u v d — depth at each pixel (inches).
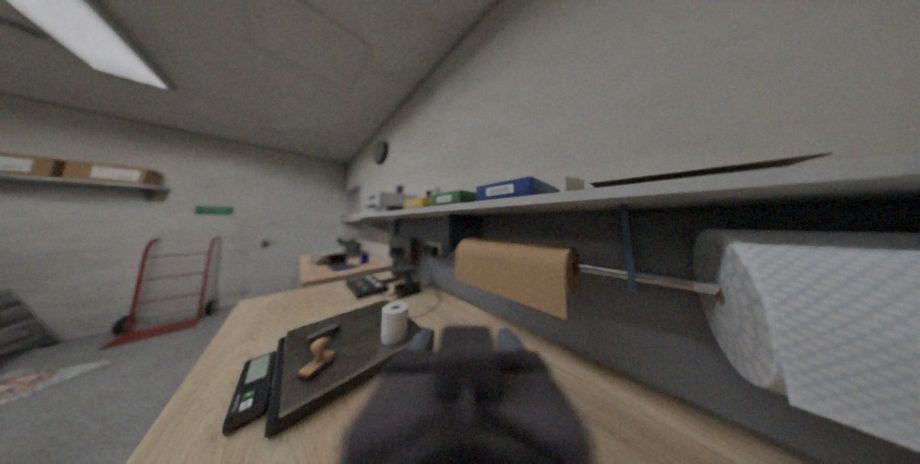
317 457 10.01
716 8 13.71
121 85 50.08
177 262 71.20
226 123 69.35
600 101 18.64
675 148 14.60
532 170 23.45
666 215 14.22
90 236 60.08
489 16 31.98
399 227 50.20
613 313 16.00
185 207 73.46
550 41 23.22
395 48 39.30
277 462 9.80
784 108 11.40
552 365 16.47
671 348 13.46
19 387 39.86
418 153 47.08
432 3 31.20
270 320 23.92
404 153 53.59
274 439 10.84
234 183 83.20
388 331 17.41
